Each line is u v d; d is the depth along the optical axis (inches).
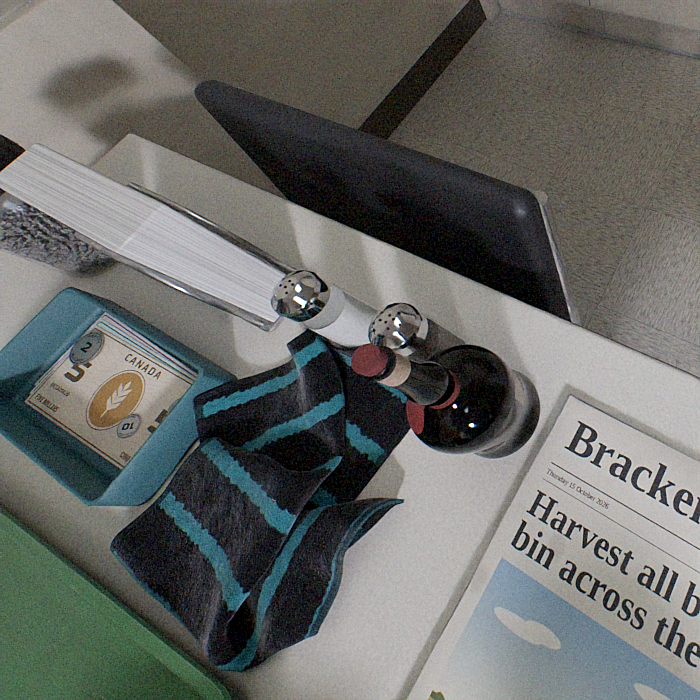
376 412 13.72
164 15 36.61
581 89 59.90
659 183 52.05
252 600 11.61
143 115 24.80
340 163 16.76
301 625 11.06
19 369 15.00
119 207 11.67
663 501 11.80
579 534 11.67
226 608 10.90
